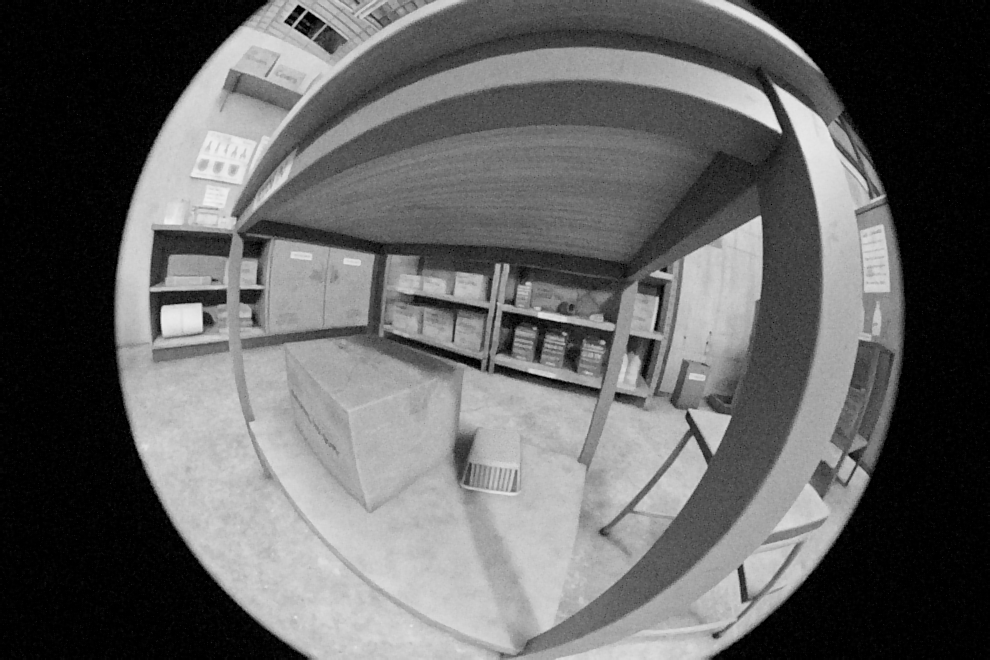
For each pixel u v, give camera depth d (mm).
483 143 147
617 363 525
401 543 252
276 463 286
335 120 90
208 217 619
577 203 238
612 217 254
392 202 303
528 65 50
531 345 1782
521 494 436
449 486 427
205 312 825
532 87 53
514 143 143
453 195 267
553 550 287
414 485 404
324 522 225
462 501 391
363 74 65
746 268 1439
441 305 2500
